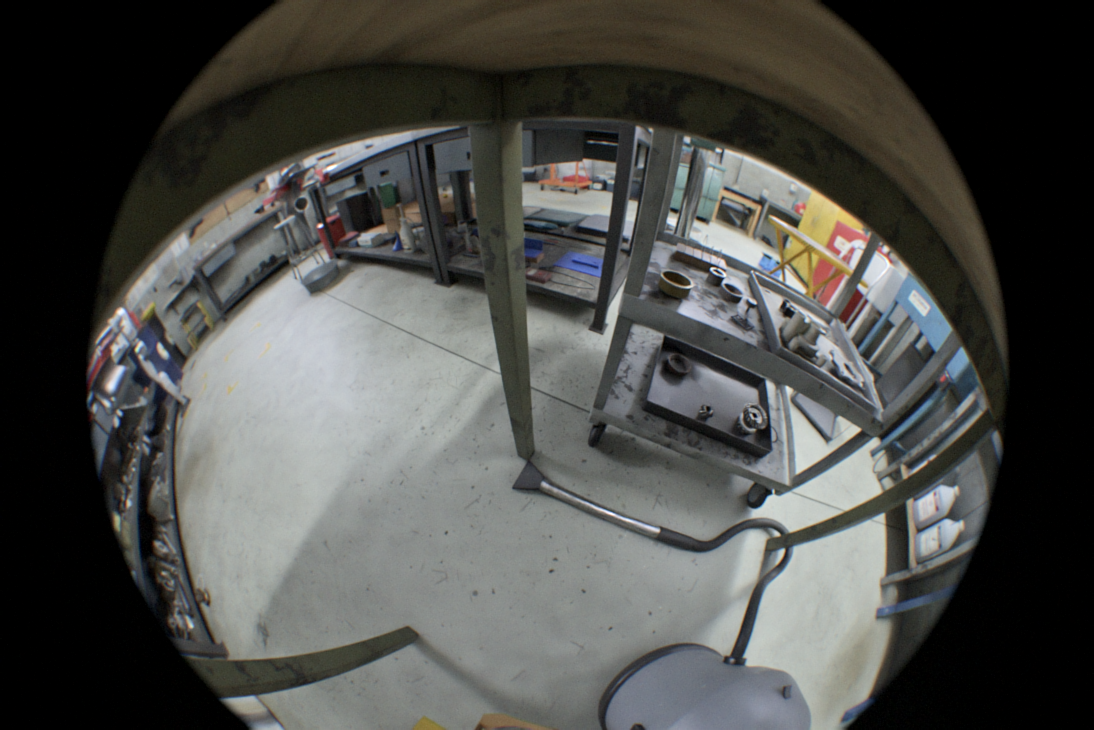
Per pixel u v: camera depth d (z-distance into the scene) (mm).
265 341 1121
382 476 676
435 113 107
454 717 215
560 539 596
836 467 632
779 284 530
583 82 110
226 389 822
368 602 413
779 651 244
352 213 1859
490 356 1021
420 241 1584
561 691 305
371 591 438
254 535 409
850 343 370
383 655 241
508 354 401
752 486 624
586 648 393
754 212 2708
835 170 61
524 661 368
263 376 913
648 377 743
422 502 640
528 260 1279
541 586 511
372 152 838
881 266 607
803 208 1999
